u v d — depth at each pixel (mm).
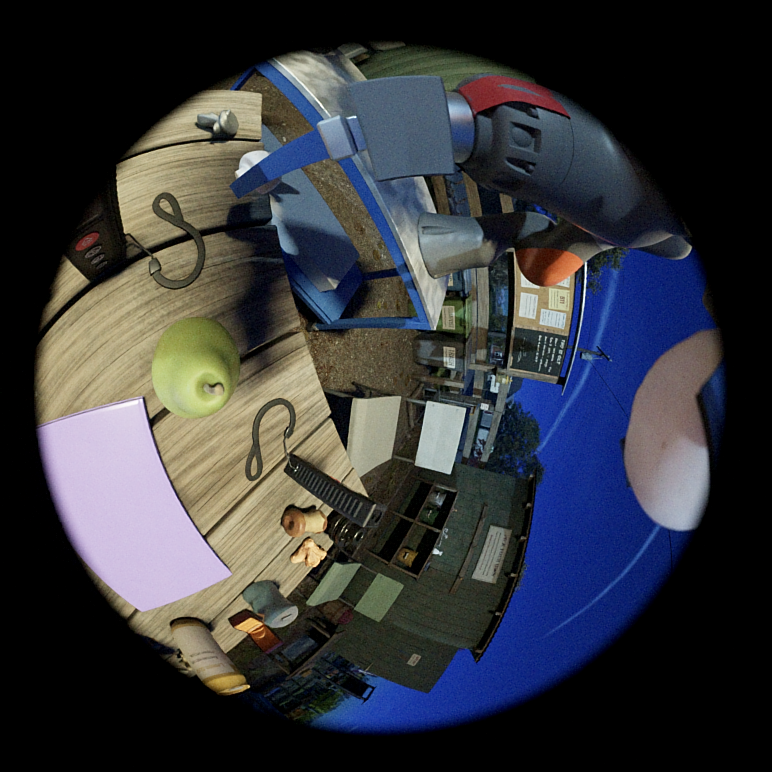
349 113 122
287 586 206
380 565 2134
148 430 74
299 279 693
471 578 1689
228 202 87
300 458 214
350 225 1087
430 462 1106
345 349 1332
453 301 1706
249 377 159
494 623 989
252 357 160
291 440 212
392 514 2786
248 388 160
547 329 1571
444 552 2145
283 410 198
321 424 259
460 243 427
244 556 150
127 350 58
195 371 55
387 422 1086
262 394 174
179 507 90
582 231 175
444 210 1627
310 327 989
